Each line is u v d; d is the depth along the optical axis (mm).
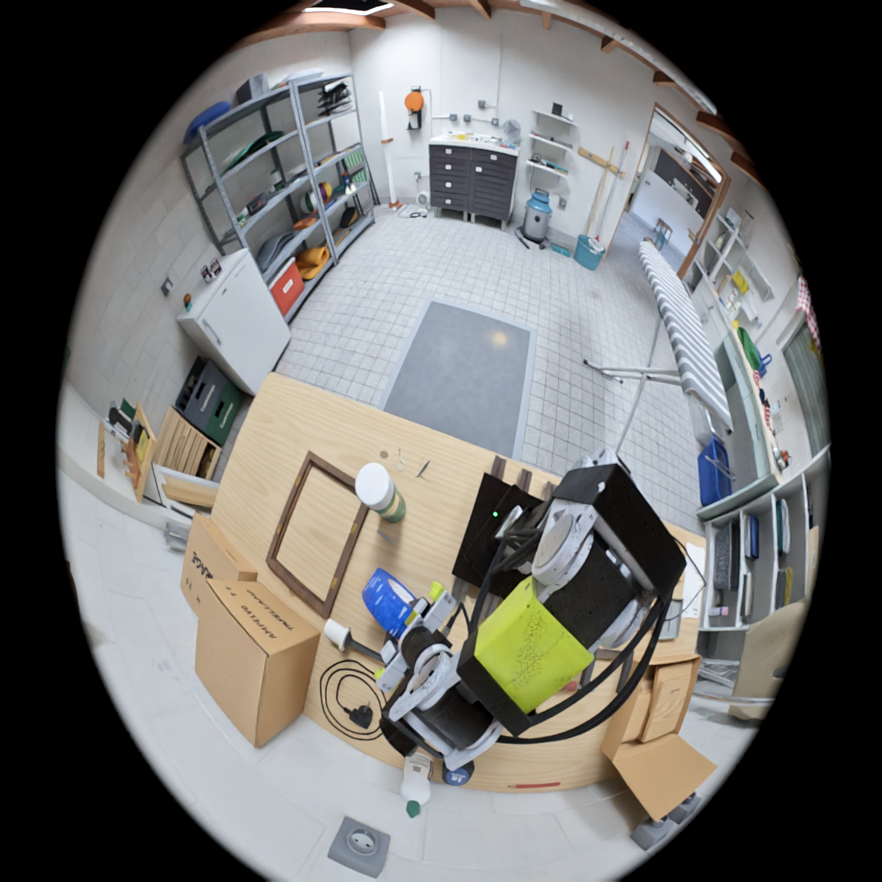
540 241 2192
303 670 372
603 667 402
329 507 547
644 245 847
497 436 1423
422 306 1795
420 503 552
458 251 2097
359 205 2288
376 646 445
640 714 303
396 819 188
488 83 1037
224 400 1342
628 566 108
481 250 2112
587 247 1920
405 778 269
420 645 260
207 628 249
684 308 667
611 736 301
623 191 1407
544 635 121
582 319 1803
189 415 1022
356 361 1623
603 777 260
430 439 604
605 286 2035
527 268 2024
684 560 85
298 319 1824
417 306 1801
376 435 608
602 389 1554
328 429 616
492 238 2217
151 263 422
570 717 366
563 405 1501
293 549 510
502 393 1521
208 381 1143
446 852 124
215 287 838
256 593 406
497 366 1593
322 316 1811
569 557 114
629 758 225
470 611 473
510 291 1880
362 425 618
